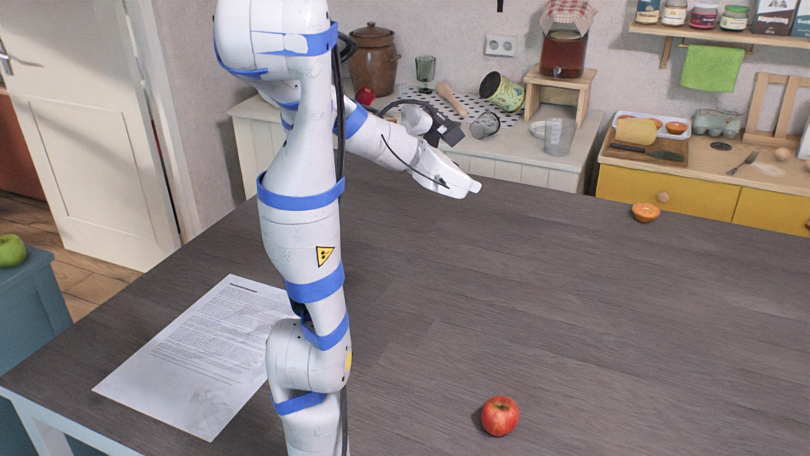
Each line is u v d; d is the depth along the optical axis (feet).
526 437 3.419
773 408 3.570
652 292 4.564
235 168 9.241
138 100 7.766
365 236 5.300
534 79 6.993
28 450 5.135
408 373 3.865
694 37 6.216
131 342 4.139
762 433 3.414
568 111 7.611
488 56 7.910
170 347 4.092
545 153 6.511
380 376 3.844
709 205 6.250
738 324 4.232
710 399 3.641
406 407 3.621
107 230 9.424
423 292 4.597
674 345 4.057
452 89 8.348
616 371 3.857
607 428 3.466
